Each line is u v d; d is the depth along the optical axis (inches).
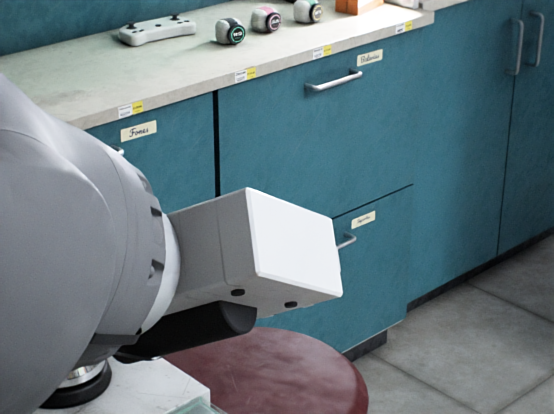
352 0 92.09
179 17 88.70
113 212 16.23
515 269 123.02
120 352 19.80
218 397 57.46
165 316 19.85
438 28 99.14
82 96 75.15
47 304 12.82
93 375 37.99
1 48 82.58
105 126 74.02
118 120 74.61
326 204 92.56
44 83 77.48
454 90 103.84
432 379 104.09
